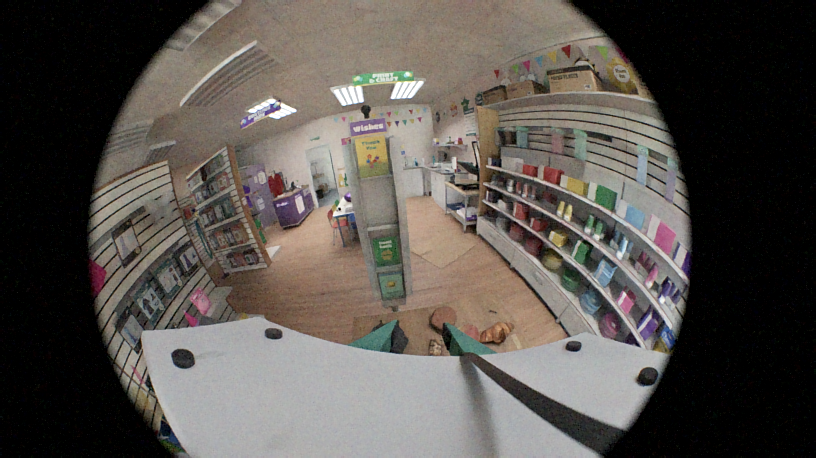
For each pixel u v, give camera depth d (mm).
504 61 1060
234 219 2176
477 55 1172
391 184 753
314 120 4109
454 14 467
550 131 1059
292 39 635
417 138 4735
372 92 2887
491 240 2333
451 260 2288
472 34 732
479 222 2615
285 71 1191
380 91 2882
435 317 550
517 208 1732
